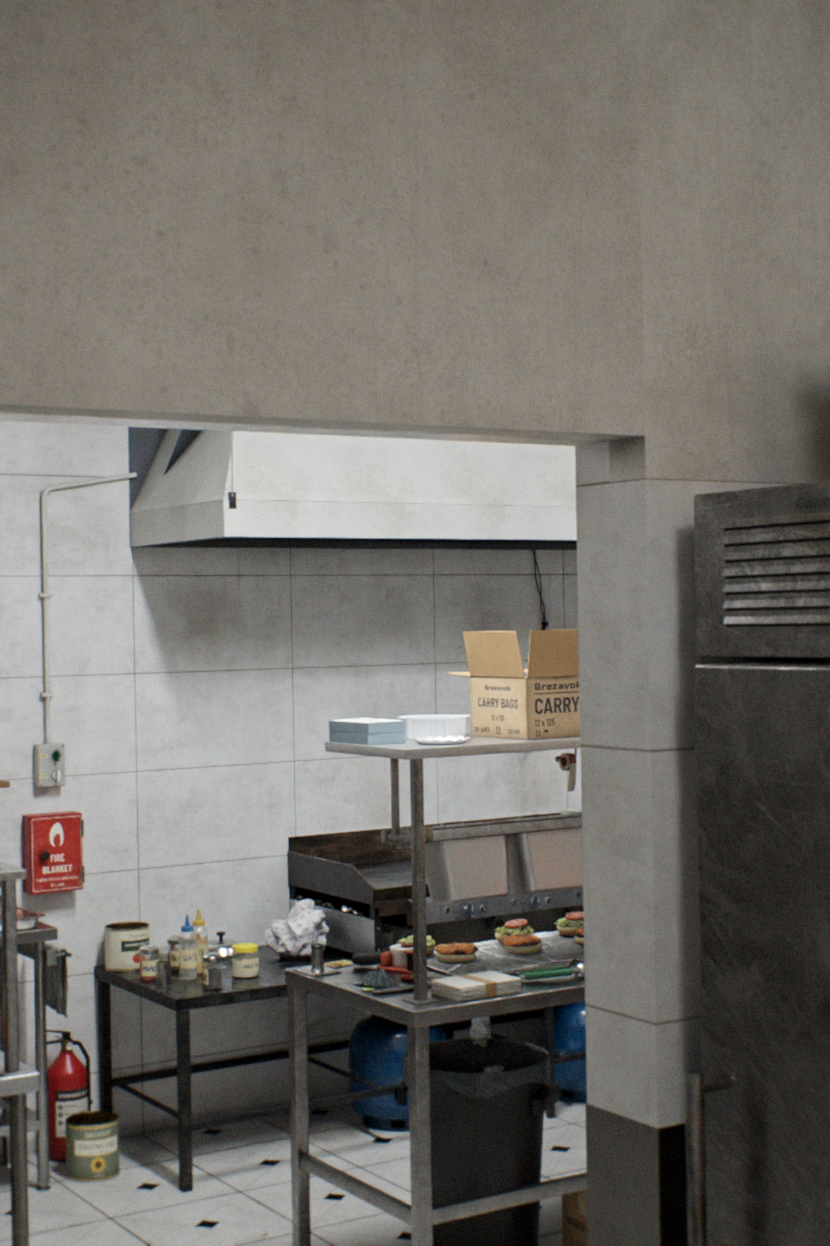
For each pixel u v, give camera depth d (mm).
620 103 2324
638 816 2364
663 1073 2347
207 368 2010
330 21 2097
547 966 5041
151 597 6571
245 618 6773
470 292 2198
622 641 2387
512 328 2231
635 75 2338
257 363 2043
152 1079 6525
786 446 2473
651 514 2345
